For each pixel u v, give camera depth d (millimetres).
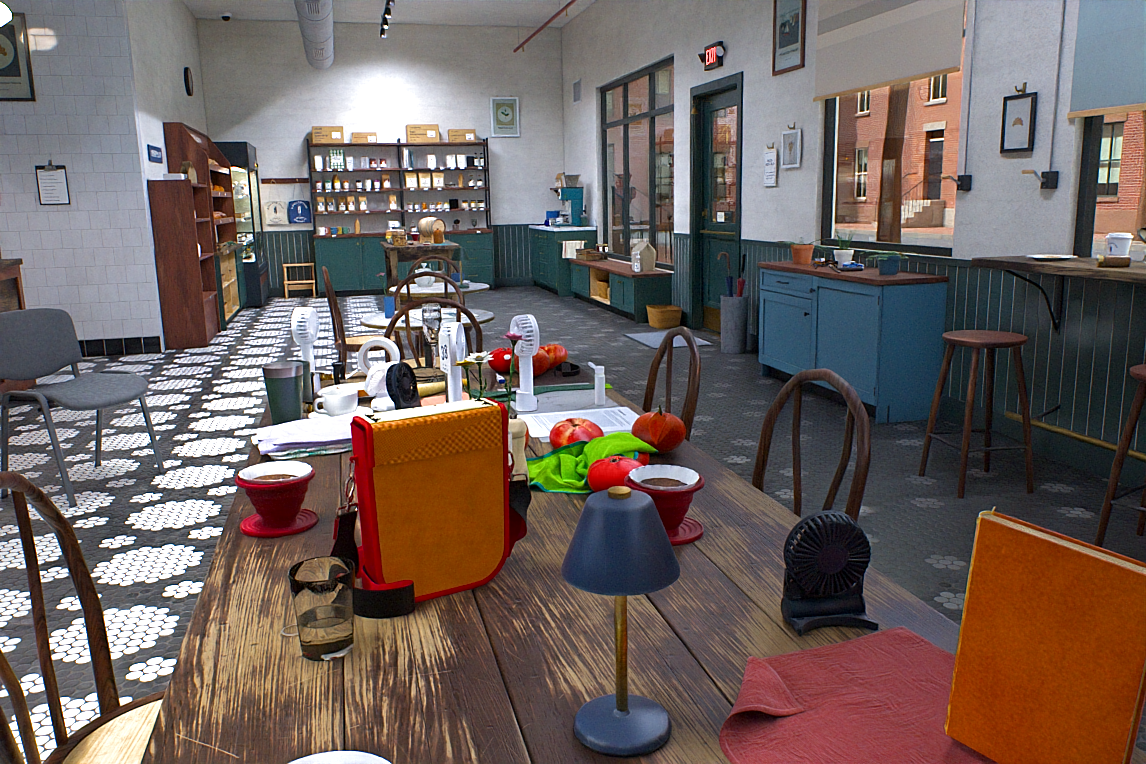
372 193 12550
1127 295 3856
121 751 1388
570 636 1079
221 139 11960
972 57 4646
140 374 7003
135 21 7898
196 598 2998
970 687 821
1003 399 4633
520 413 2196
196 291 8147
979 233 4727
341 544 1144
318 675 1003
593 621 1116
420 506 1159
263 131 12069
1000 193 4557
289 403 2054
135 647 2674
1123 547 3257
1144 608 695
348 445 1891
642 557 809
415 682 983
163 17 9288
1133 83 3726
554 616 1131
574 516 1484
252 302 11235
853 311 5187
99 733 1433
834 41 5901
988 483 3994
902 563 3159
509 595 1194
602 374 2257
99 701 1498
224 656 1049
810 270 5585
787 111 6624
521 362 2197
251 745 876
